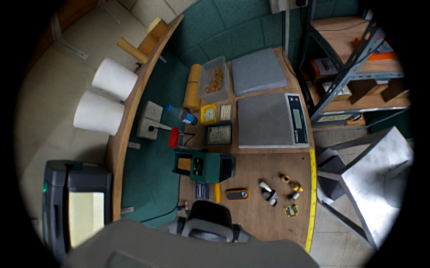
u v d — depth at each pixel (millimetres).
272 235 277
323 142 775
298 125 319
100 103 173
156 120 447
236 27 418
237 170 425
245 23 390
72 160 170
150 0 269
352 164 243
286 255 52
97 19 193
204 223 94
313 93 491
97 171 140
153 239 61
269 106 374
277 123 344
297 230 242
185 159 422
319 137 807
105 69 173
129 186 339
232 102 528
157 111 453
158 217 404
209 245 67
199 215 104
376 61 123
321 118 569
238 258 55
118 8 245
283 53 438
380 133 204
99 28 211
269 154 377
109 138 274
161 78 520
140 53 240
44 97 116
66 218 73
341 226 465
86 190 107
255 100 411
